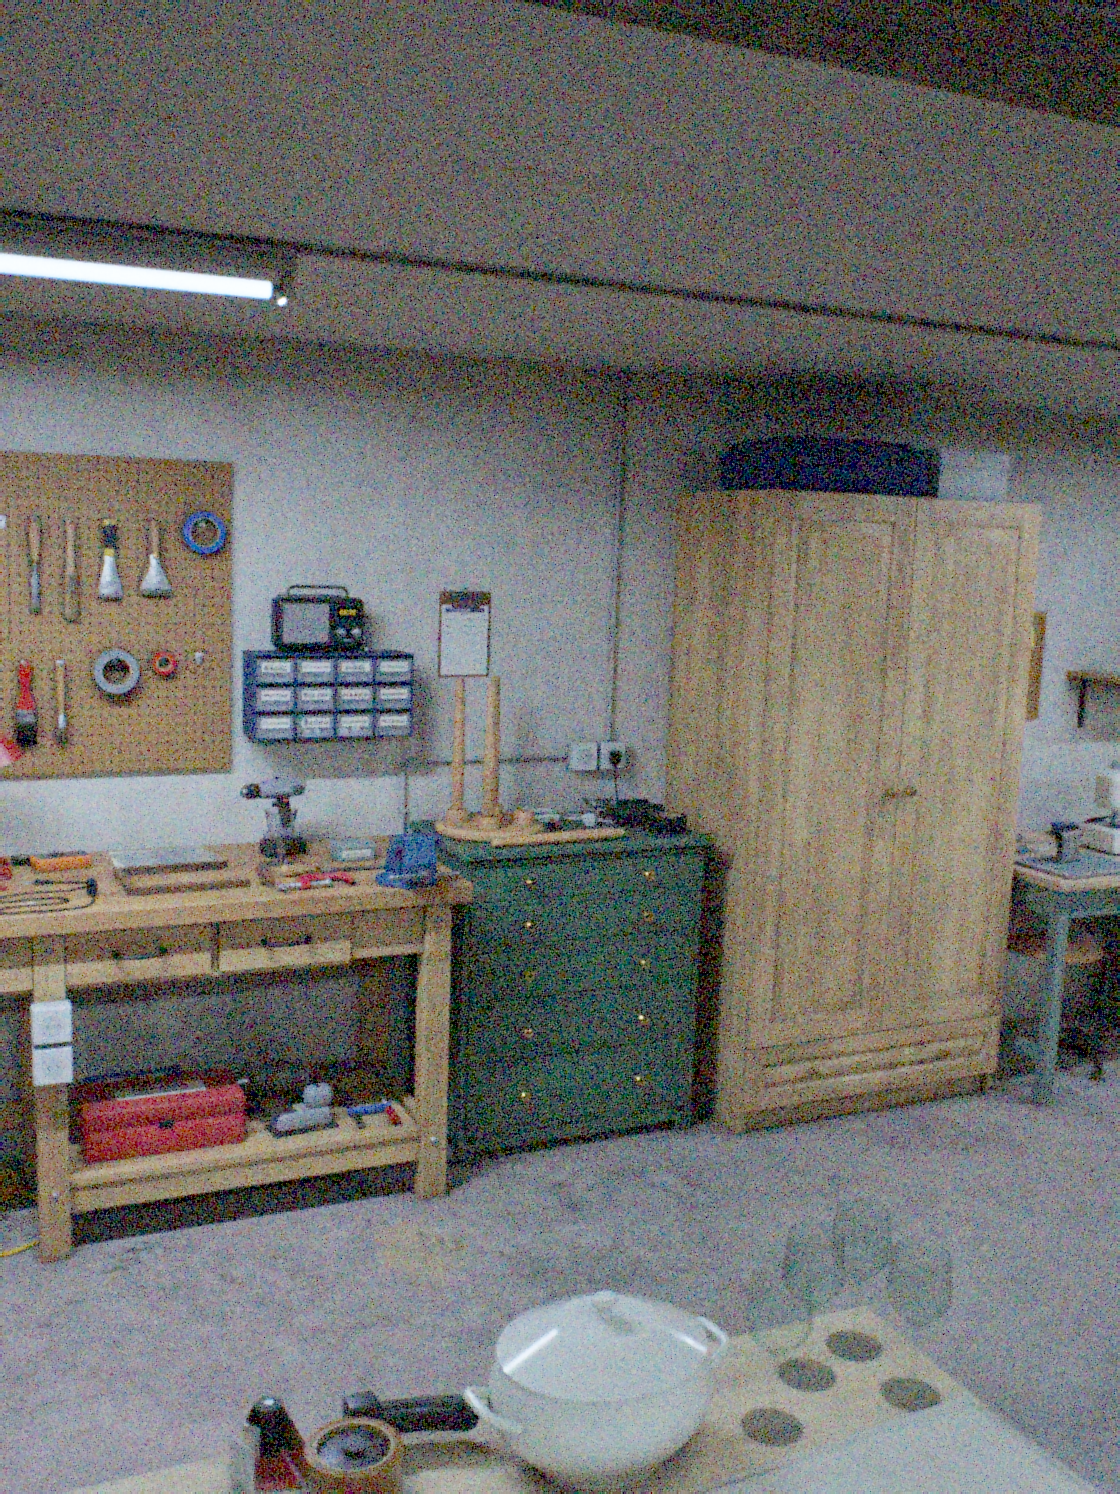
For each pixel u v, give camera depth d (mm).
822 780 4204
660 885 4152
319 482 4034
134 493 3804
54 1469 2647
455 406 4169
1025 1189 3983
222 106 1776
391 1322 3198
